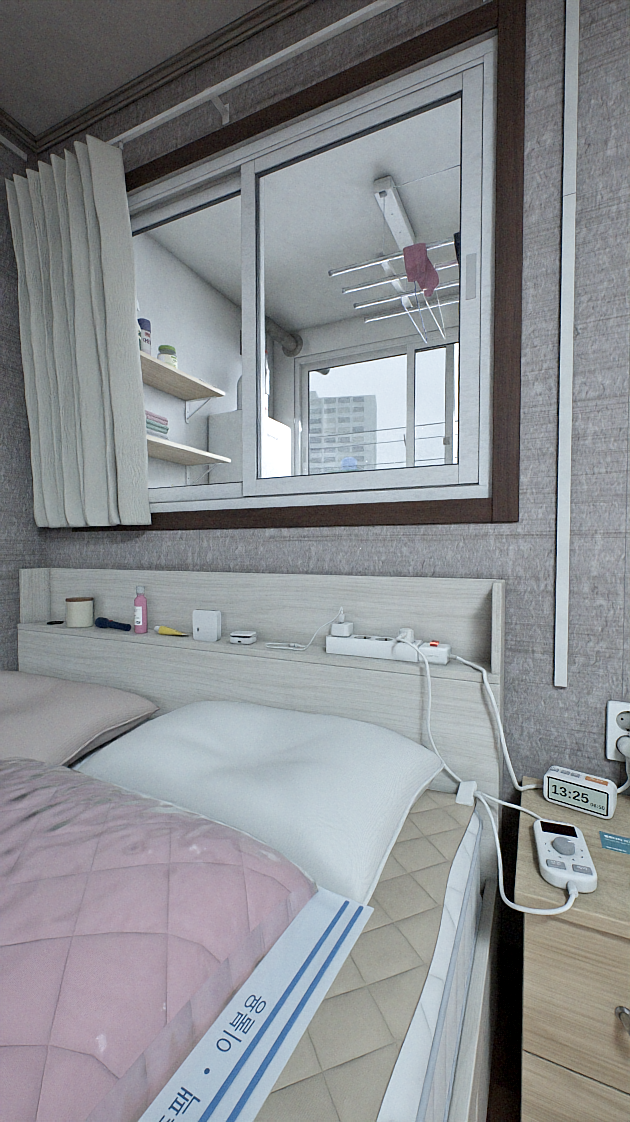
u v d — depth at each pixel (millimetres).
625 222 921
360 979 521
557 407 982
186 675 1267
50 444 1550
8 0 1207
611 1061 637
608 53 925
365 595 1154
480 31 1017
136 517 1424
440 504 1084
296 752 795
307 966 422
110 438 1405
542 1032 673
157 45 1315
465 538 1069
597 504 957
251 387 1325
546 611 1003
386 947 562
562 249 958
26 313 1536
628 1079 629
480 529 1055
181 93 1372
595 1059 645
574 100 941
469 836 819
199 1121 307
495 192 1034
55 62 1361
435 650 1011
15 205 1498
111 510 1414
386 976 524
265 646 1204
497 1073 888
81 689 1144
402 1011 485
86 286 1414
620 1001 630
